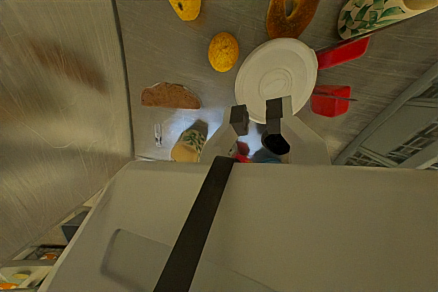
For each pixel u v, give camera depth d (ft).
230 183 0.191
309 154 0.189
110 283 0.200
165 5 0.983
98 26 0.934
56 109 0.814
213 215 0.164
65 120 0.865
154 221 0.216
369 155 1.213
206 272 0.164
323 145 0.188
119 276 0.208
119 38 1.089
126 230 0.231
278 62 0.786
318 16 0.961
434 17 0.971
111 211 0.263
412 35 1.003
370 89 1.145
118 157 1.386
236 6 0.956
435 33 1.002
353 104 1.202
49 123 0.803
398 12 0.727
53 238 8.268
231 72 1.139
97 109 1.034
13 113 0.692
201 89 1.220
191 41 1.061
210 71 1.147
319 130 1.329
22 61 0.683
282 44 0.743
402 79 1.111
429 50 1.038
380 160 1.142
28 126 0.739
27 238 0.899
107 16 0.979
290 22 0.907
